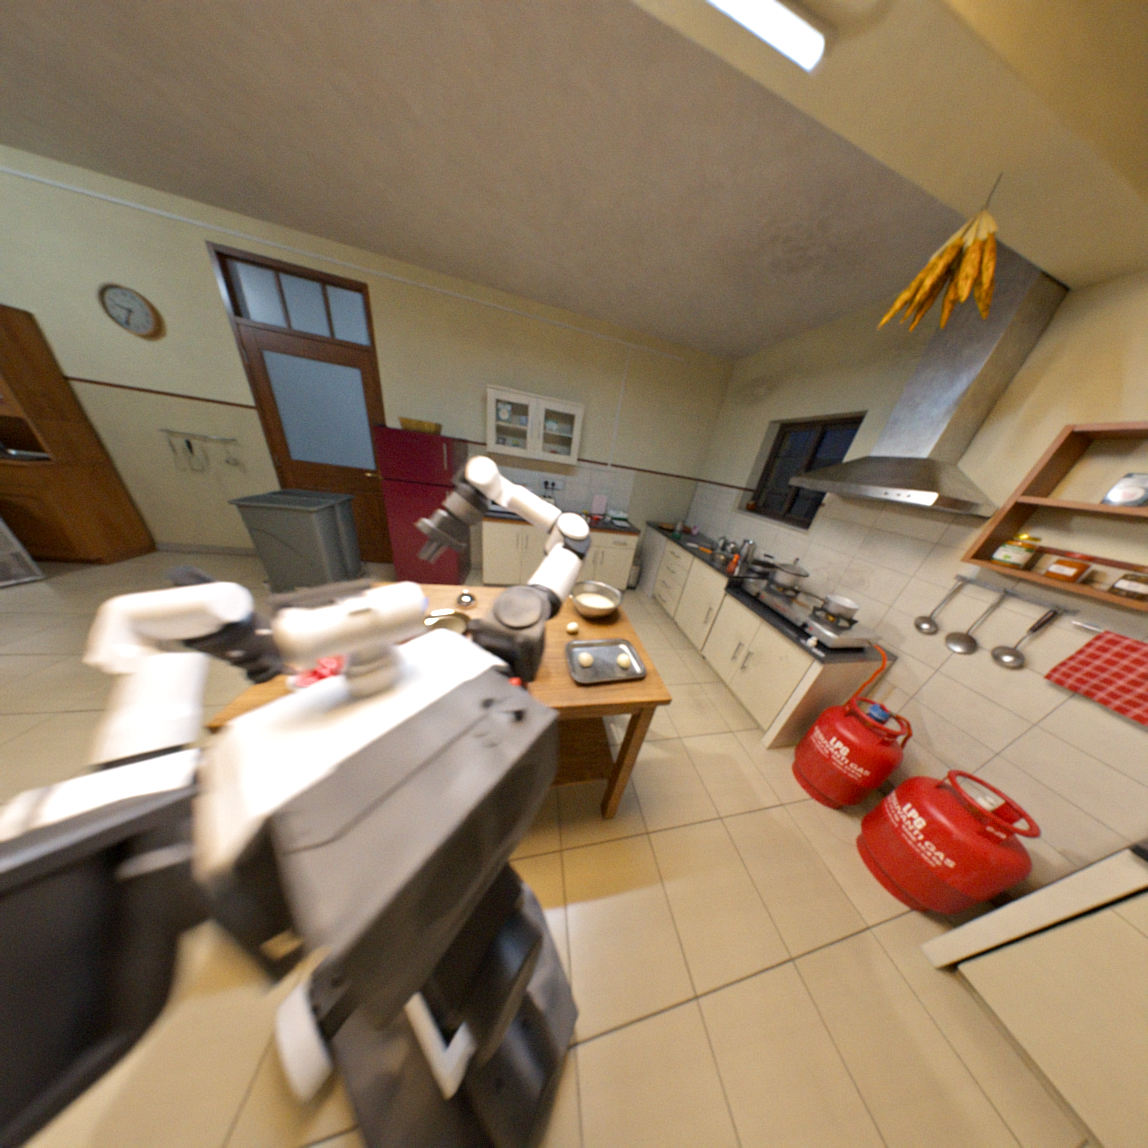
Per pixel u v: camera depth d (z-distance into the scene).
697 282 1.757
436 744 0.244
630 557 3.030
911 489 1.142
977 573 1.211
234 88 1.078
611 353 2.589
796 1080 0.710
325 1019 0.597
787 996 0.831
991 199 0.786
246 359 2.115
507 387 2.548
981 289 0.794
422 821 0.192
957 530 1.277
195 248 1.840
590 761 1.187
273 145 1.294
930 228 1.162
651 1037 0.737
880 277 1.461
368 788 0.207
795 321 1.977
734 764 1.512
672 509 3.443
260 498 1.950
